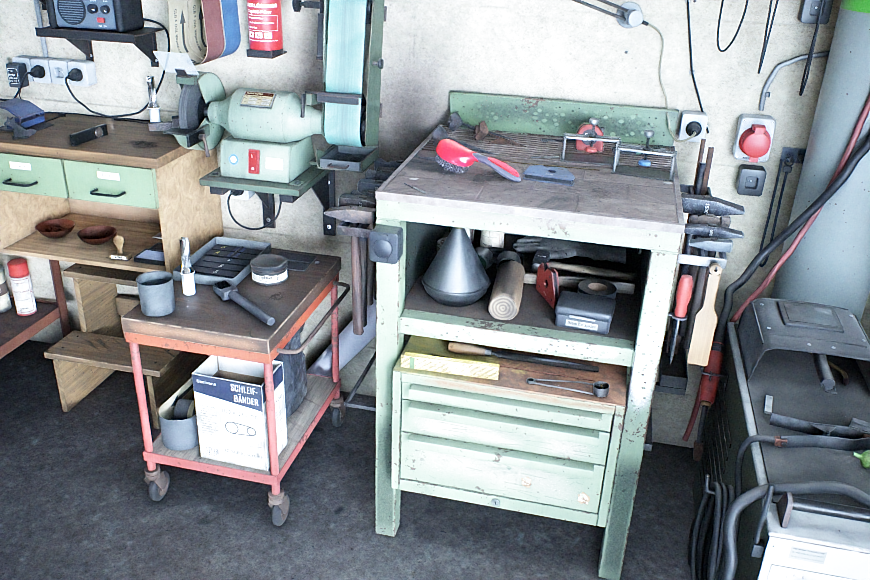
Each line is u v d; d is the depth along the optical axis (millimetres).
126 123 2578
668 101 2215
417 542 2219
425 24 2283
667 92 2206
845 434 1538
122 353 2639
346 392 2882
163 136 2454
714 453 1923
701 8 2099
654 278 1742
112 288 2877
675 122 2207
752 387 1697
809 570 1320
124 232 2687
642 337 1806
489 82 2309
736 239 2329
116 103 2620
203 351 2040
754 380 1723
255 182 2243
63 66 2553
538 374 1925
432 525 2281
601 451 1883
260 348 1989
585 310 1878
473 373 1902
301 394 2442
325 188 2523
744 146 2127
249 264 2307
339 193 2566
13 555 2125
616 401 1831
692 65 2155
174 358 2629
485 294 2062
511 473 1970
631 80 2215
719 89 2171
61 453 2517
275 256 2300
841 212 1959
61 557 2125
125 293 2936
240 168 2259
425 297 2036
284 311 2113
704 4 2094
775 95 2144
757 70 2129
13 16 2577
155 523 2252
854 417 1607
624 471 1965
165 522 2257
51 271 2931
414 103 2386
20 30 2592
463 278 1951
